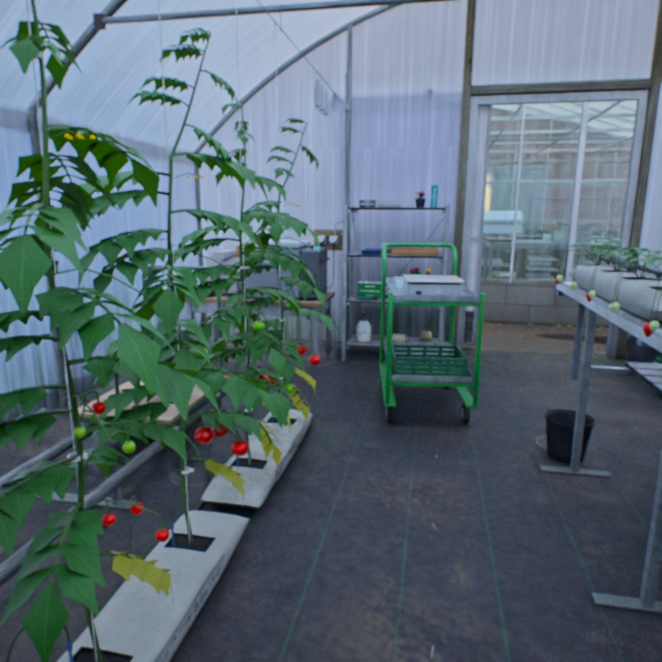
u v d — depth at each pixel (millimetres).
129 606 1466
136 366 915
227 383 1550
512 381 3830
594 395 3540
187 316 4840
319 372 4025
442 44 4251
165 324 1316
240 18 3461
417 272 4342
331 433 2903
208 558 1683
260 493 2115
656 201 4190
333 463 2553
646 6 3933
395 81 4377
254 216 1999
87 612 1244
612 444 2781
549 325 5800
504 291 5844
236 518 1918
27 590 963
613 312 1612
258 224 4858
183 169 4631
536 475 2445
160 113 3874
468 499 2236
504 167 11173
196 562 1655
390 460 2587
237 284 4430
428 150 4439
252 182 1510
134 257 1406
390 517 2100
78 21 2628
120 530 2005
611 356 4468
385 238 4661
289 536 1973
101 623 1407
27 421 1074
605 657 1439
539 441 2814
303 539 1955
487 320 5946
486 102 4245
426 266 4644
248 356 2201
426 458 2611
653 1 3918
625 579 1748
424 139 4427
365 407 3298
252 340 2067
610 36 4017
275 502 2205
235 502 2086
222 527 1842
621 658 1436
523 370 4103
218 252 4436
